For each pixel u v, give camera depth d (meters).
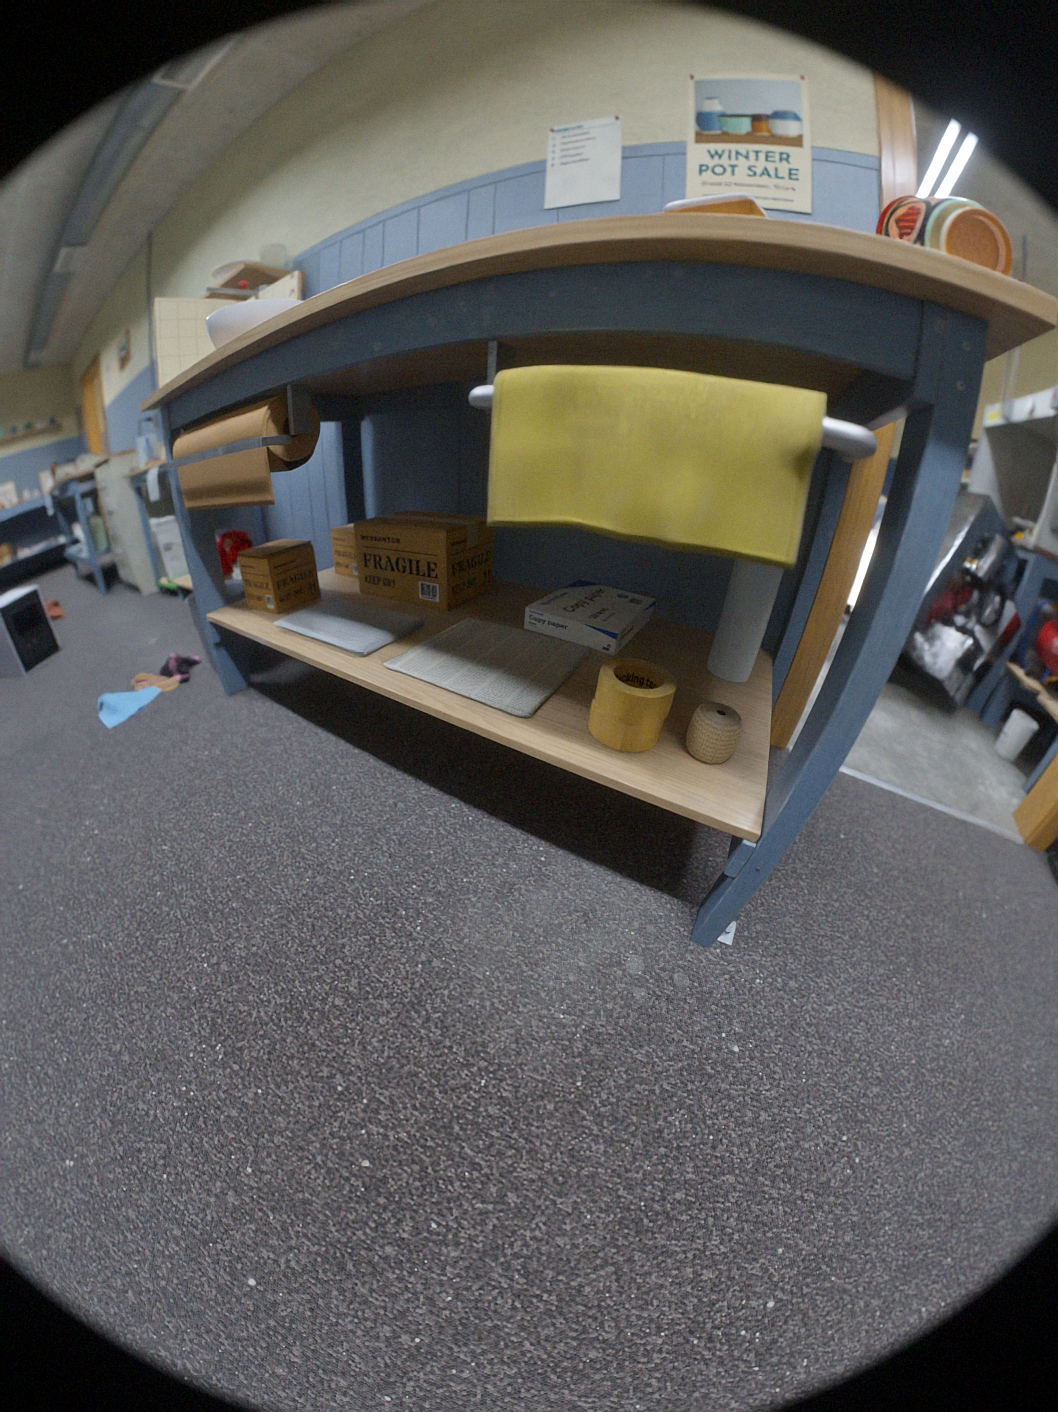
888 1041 0.429
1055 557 0.855
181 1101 0.349
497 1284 0.229
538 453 0.349
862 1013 0.479
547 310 0.303
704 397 0.265
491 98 0.433
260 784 0.879
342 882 0.699
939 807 0.863
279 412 0.539
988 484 1.340
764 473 0.270
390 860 0.749
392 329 0.379
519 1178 0.344
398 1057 0.468
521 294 0.303
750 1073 0.438
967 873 0.675
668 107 0.339
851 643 0.350
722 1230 0.264
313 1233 0.255
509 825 0.836
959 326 0.139
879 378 0.277
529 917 0.670
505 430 0.349
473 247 0.257
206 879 0.661
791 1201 0.274
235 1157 0.310
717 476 0.287
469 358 0.688
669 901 0.696
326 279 0.976
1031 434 1.032
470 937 0.634
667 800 0.525
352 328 0.398
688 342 0.450
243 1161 0.309
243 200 0.848
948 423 0.187
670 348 0.497
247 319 0.479
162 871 0.655
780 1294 0.171
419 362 0.711
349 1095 0.414
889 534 0.285
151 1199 0.223
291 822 0.800
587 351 0.588
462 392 0.970
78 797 0.764
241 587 1.308
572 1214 0.304
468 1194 0.324
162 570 2.106
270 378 0.499
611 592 1.032
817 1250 0.206
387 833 0.800
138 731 0.998
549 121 0.453
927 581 0.256
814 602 0.850
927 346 0.164
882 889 0.678
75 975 0.441
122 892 0.597
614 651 0.848
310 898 0.664
